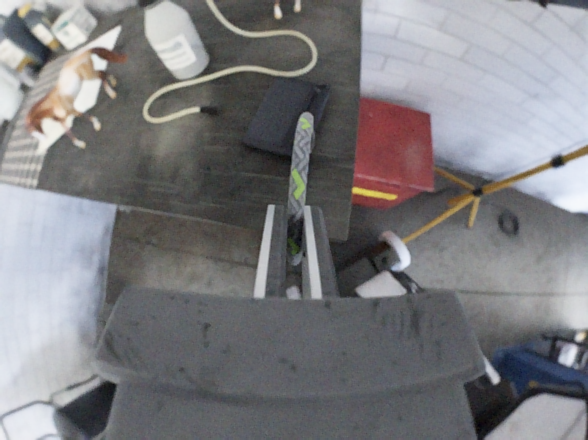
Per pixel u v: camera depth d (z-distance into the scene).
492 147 0.854
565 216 1.124
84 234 0.995
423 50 0.500
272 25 0.332
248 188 0.294
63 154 0.321
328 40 0.323
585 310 0.998
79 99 0.336
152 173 0.303
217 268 1.179
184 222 1.215
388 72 0.637
